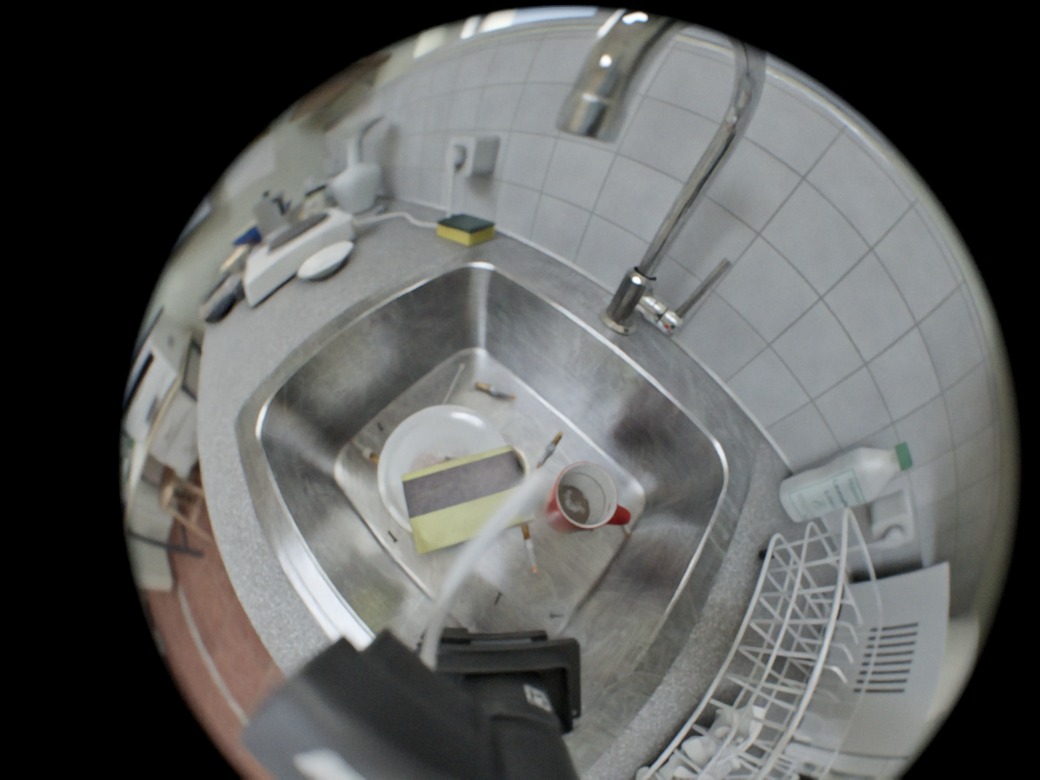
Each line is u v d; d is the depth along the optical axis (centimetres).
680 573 22.9
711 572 22.5
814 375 22.3
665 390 29.0
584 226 27.5
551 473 40.0
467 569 7.7
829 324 16.9
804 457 30.4
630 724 15.5
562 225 28.9
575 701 13.1
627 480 43.3
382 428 33.8
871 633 15.5
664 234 18.2
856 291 11.6
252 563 10.0
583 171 20.1
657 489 39.9
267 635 8.4
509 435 40.1
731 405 32.4
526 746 5.9
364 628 13.1
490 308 35.6
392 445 32.6
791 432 29.9
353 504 29.3
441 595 7.7
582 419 41.6
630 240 26.0
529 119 14.0
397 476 32.1
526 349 37.9
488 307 35.6
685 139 10.9
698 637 20.1
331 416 25.8
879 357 13.5
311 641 10.6
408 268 25.8
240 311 13.9
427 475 31.3
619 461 43.1
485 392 41.5
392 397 35.3
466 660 11.5
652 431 34.4
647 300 25.1
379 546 28.0
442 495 31.1
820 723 13.4
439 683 5.8
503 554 34.0
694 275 24.9
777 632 22.8
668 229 17.5
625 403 34.0
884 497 20.4
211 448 9.5
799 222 11.4
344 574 16.0
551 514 32.2
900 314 8.1
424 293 27.0
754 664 20.4
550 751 6.0
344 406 27.2
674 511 33.4
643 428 35.0
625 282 24.5
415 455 34.2
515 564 34.0
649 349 30.9
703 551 23.1
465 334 39.9
